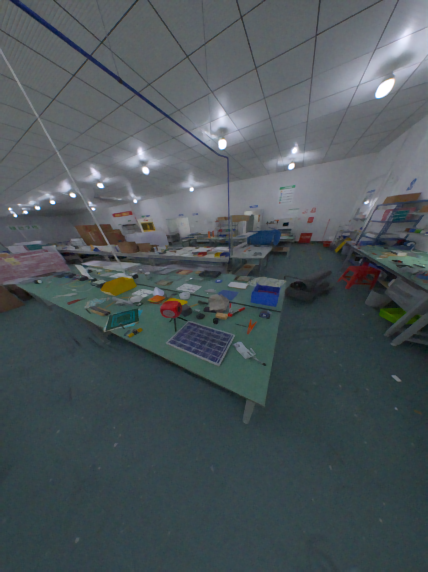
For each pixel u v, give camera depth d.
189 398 1.134
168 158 3.883
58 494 0.761
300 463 0.798
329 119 2.784
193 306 1.225
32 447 0.938
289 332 1.698
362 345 1.463
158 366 1.412
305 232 6.684
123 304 1.336
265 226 7.282
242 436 0.914
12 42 1.327
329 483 0.732
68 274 2.238
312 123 2.867
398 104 2.524
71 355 1.617
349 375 1.205
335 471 0.765
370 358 1.329
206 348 0.792
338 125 3.003
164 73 1.705
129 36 1.350
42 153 3.172
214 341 0.834
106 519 0.686
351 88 2.118
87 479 0.800
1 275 3.381
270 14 1.277
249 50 1.538
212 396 1.135
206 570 0.570
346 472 0.759
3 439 0.986
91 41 1.364
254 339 0.842
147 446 0.903
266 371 0.662
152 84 1.824
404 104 2.536
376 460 0.788
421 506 0.659
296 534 0.621
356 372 1.224
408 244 2.324
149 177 5.266
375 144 4.023
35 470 0.845
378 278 2.509
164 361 1.459
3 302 2.657
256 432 0.926
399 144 3.574
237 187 6.816
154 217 10.073
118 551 0.616
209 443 0.896
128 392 1.209
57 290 1.803
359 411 0.985
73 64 1.540
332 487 0.721
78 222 14.826
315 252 5.095
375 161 4.670
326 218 6.063
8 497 0.764
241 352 0.764
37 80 1.669
